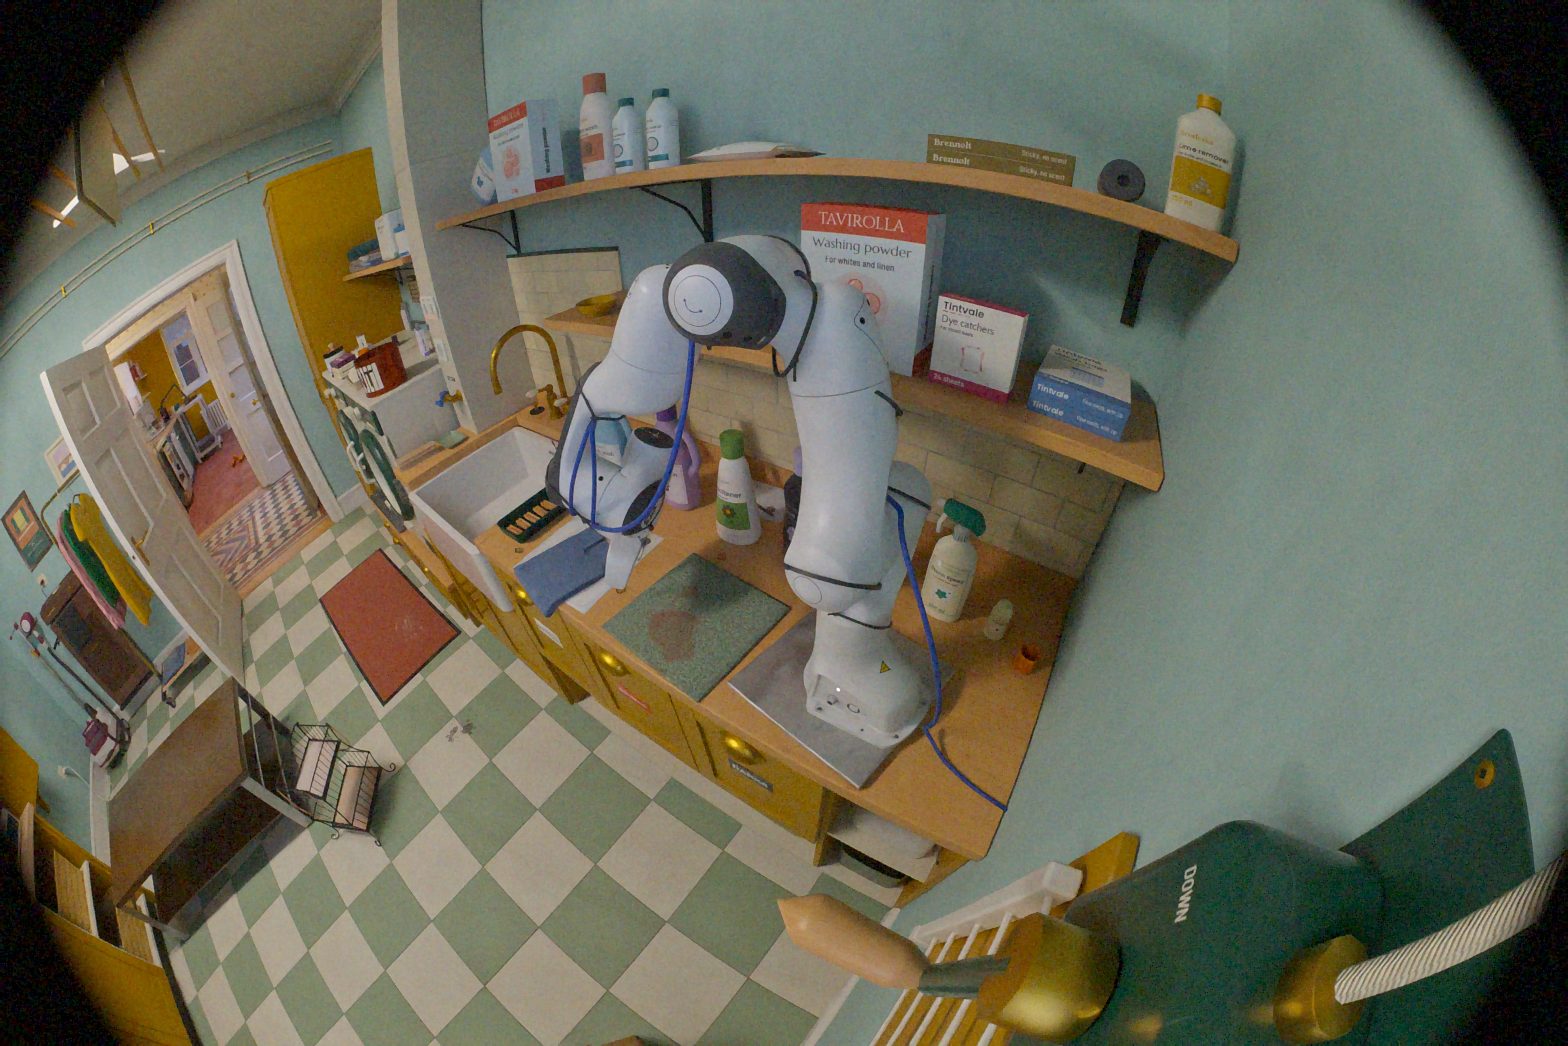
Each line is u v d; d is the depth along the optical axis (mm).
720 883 1320
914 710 788
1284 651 169
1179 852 88
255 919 806
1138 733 330
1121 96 423
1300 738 130
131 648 1175
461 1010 875
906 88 587
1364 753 86
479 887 1210
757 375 1138
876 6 498
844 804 1064
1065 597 1001
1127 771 315
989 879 532
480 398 1534
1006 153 454
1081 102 465
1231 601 252
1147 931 78
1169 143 429
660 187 949
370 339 2008
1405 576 89
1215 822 166
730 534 1111
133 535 925
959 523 826
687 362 498
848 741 760
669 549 1120
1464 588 55
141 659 1253
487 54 855
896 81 586
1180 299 567
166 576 1174
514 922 1145
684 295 407
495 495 1708
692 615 972
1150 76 374
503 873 1264
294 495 2996
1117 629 530
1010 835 563
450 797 1439
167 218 776
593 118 693
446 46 745
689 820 1476
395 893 1116
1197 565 337
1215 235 340
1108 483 816
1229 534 286
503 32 782
